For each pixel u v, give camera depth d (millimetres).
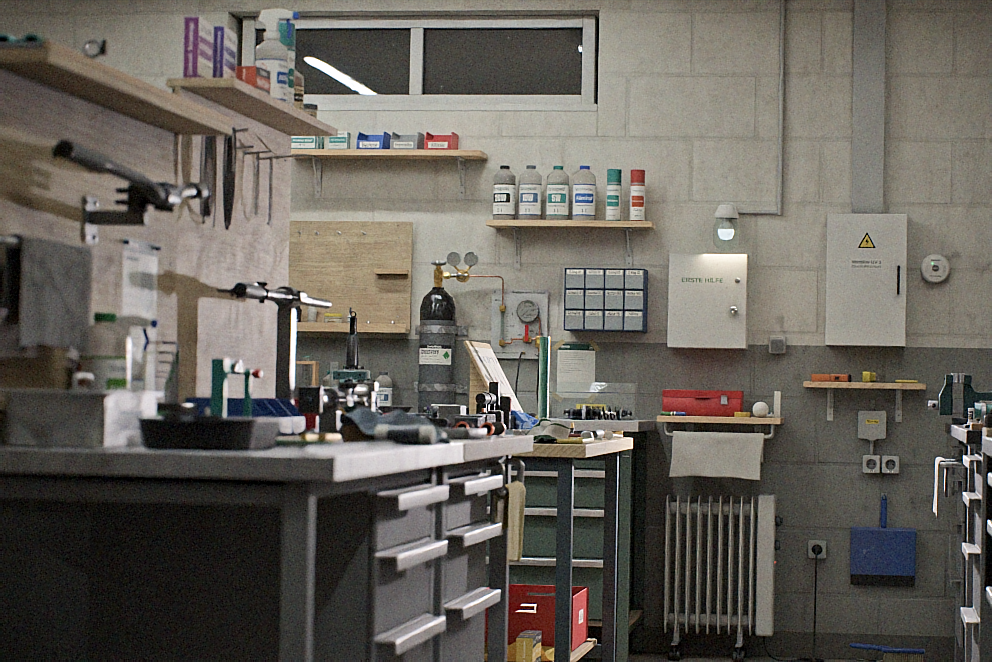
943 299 9356
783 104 9455
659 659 9252
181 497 3649
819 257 9435
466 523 4988
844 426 9401
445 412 6923
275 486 3627
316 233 9703
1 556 5064
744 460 9116
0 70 3785
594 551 8899
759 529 9210
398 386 9678
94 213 4206
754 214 9480
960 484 8326
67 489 3677
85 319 4016
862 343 9280
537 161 9617
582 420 8890
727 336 9351
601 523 8898
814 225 9441
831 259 9308
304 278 9708
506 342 9580
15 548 5059
